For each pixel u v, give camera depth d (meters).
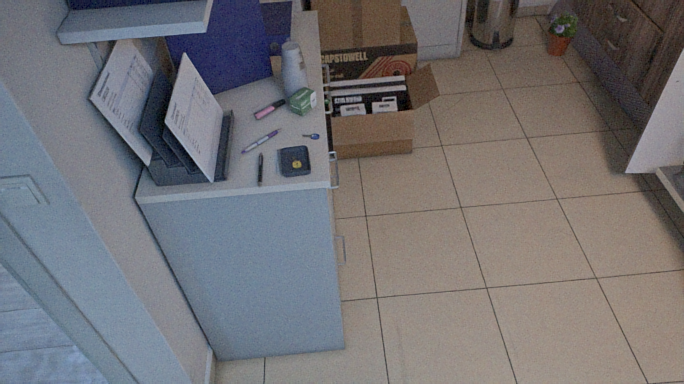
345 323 2.062
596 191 2.491
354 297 2.143
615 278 2.150
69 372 1.976
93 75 1.179
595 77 3.136
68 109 1.053
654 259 2.205
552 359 1.921
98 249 1.168
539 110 2.942
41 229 1.107
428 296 2.130
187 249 1.474
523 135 2.801
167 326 1.506
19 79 0.896
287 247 1.504
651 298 2.077
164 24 1.006
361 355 1.966
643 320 2.012
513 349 1.955
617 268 2.183
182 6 1.054
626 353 1.923
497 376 1.886
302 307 1.746
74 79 1.089
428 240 2.333
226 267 1.550
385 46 2.748
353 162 2.719
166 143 1.300
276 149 1.410
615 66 2.982
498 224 2.379
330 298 1.720
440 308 2.089
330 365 1.944
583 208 2.422
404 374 1.907
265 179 1.329
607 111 2.906
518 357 1.932
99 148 1.176
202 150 1.309
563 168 2.611
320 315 1.792
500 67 3.260
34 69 0.944
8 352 2.048
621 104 2.918
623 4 2.817
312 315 1.788
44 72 0.976
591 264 2.203
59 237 1.129
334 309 1.772
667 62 2.522
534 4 3.621
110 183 1.216
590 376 1.869
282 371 1.937
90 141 1.135
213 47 1.502
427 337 2.004
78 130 1.086
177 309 1.605
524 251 2.266
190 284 1.598
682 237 2.278
